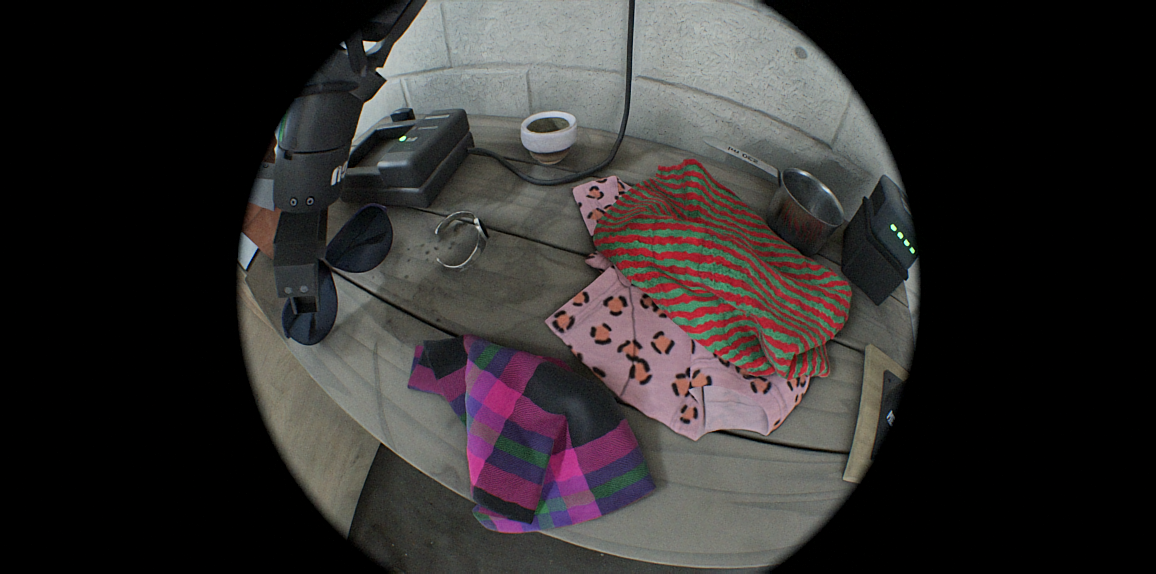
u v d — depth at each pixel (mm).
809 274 210
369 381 187
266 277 240
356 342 203
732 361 184
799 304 187
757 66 212
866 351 188
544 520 144
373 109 432
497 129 359
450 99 383
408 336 208
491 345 186
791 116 237
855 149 214
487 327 213
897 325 203
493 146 335
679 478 158
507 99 362
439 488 777
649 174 303
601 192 280
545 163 310
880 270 193
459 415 172
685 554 128
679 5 190
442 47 302
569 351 204
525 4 233
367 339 205
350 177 249
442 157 270
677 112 302
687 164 236
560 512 147
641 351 201
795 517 128
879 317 210
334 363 192
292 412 442
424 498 750
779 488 145
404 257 247
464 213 257
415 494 754
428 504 740
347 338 204
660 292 204
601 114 341
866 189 240
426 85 367
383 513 690
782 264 220
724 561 120
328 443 570
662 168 293
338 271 242
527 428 170
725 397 179
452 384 182
